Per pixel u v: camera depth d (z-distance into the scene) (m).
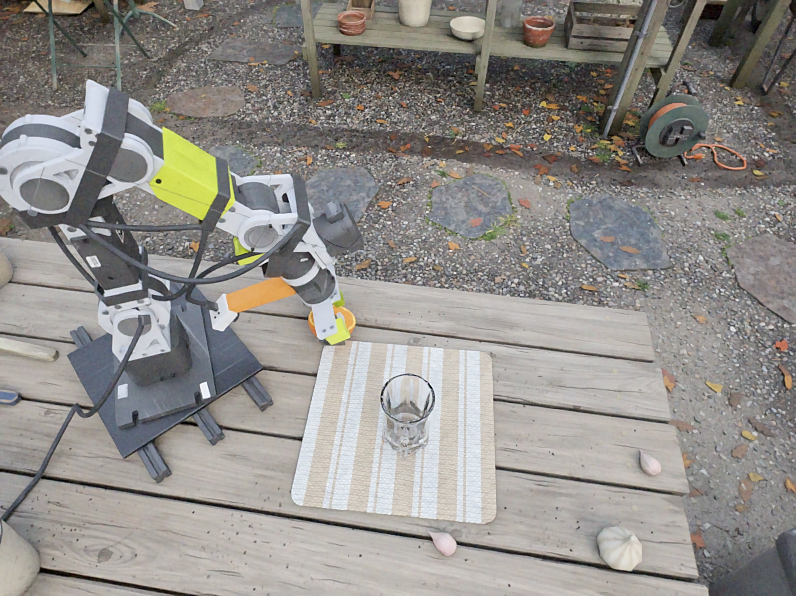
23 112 2.701
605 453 0.669
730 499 1.442
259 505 0.623
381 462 0.654
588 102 2.809
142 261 0.592
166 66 3.032
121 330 0.598
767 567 1.060
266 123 2.658
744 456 1.523
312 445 0.668
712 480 1.476
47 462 0.645
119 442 0.646
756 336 1.810
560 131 2.630
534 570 0.580
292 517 0.632
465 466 0.652
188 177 0.484
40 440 0.674
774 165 2.451
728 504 1.431
